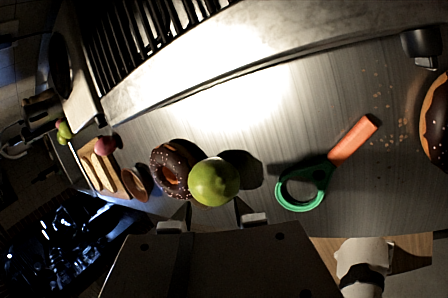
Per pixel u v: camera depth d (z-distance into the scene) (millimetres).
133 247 117
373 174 170
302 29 87
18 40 289
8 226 1207
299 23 86
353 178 185
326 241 461
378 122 149
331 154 178
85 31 185
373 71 133
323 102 172
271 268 95
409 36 67
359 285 286
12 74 396
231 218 323
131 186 426
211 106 243
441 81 83
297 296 74
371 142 160
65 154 1125
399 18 56
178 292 78
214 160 235
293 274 88
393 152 149
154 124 318
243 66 115
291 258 99
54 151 1144
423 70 103
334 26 77
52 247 6778
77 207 4526
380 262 310
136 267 100
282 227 128
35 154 1643
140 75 164
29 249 4199
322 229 235
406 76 116
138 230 2802
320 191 203
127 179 420
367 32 70
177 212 171
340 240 435
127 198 495
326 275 82
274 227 129
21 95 574
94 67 210
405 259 336
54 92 590
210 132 263
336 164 177
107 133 433
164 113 293
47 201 1689
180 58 134
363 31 71
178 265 98
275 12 89
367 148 164
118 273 93
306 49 93
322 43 86
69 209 4313
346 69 147
